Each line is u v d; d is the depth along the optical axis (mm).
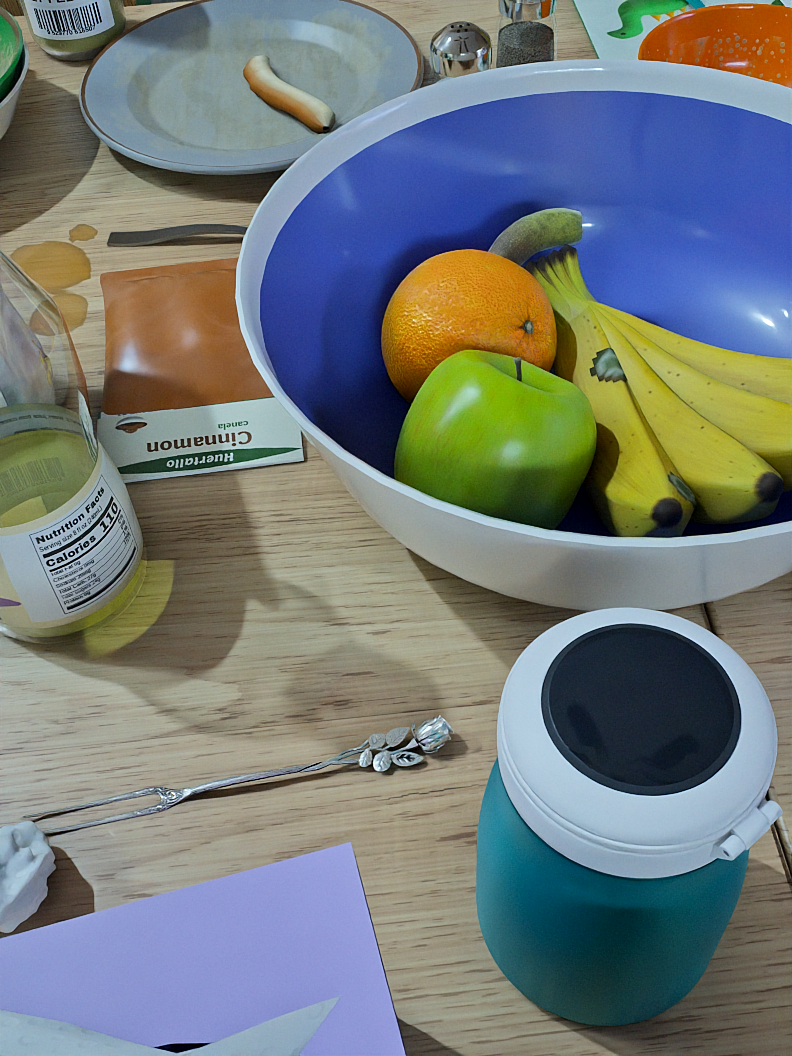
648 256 556
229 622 464
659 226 552
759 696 283
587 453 430
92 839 406
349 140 498
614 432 455
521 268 485
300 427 394
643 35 751
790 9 659
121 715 438
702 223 543
